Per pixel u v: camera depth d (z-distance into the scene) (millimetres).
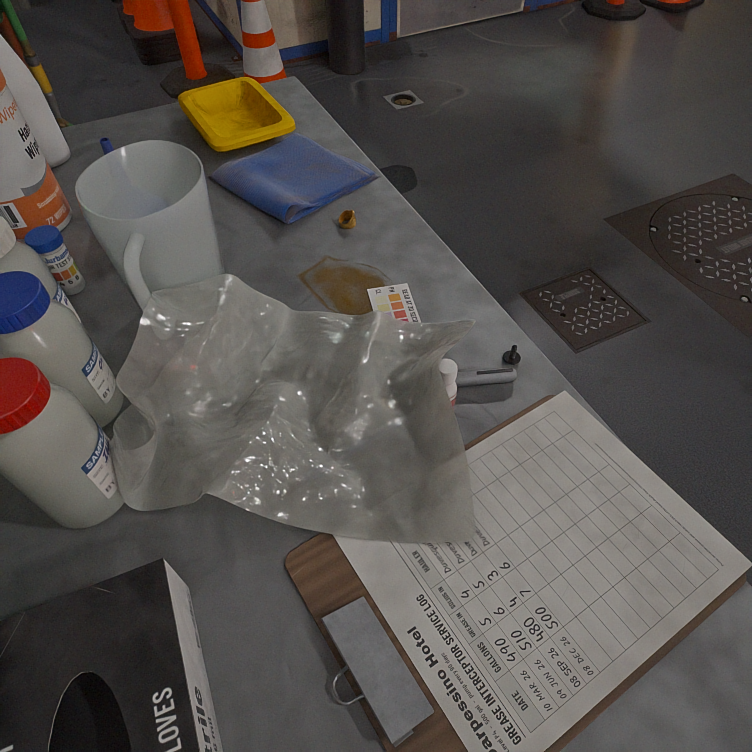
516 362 594
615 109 2767
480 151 2540
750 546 1385
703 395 1674
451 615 436
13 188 675
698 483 1493
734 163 2453
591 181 2381
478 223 2209
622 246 2110
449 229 2188
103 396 530
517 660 416
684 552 465
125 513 497
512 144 2575
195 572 463
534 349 611
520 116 2735
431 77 3011
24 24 3547
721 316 1876
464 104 2818
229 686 411
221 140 827
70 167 851
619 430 1600
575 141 2584
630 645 421
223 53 3236
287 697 406
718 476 1506
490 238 2150
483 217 2233
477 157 2509
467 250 2107
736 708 398
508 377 573
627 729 391
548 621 432
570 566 459
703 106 2775
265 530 486
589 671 411
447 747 383
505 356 599
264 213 772
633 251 2091
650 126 2660
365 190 803
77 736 364
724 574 453
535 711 395
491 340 620
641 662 414
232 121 923
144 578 395
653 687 407
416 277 686
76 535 485
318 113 946
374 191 801
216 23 3433
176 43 3126
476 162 2484
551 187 2357
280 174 822
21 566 468
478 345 616
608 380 1713
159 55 3127
